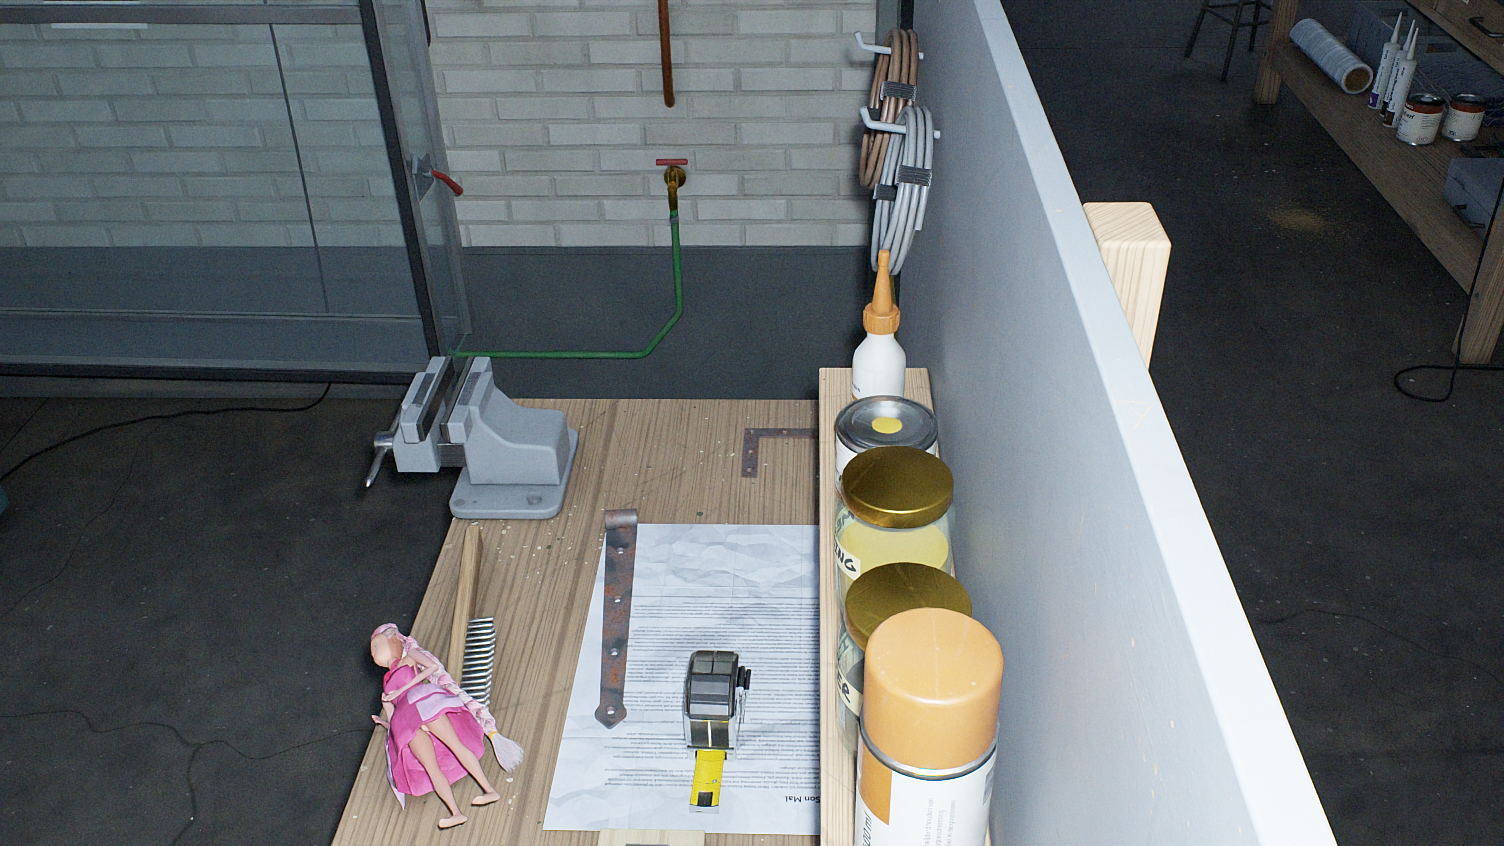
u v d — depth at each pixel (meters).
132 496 2.994
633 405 1.644
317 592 2.704
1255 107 4.861
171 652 2.565
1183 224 4.053
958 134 0.929
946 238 1.009
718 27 2.726
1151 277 0.559
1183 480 0.412
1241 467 2.996
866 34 2.726
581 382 3.265
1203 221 4.068
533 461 1.461
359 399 3.317
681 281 3.003
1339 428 3.117
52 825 2.220
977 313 0.817
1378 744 2.305
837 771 0.770
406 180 2.431
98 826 2.216
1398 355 3.386
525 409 1.508
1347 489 2.918
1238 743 0.322
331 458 3.103
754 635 1.292
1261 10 5.841
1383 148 3.917
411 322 2.864
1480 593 2.625
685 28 2.730
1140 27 5.677
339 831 1.106
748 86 2.798
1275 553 2.741
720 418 1.615
